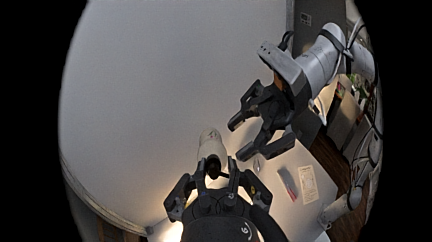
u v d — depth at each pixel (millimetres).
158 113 252
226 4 218
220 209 99
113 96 147
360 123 522
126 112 187
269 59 131
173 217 98
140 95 199
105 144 160
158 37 171
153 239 403
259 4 266
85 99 78
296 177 533
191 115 325
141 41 149
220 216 66
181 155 370
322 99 746
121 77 148
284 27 404
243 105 215
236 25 269
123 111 180
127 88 169
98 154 144
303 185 488
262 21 313
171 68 225
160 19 153
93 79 87
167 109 265
